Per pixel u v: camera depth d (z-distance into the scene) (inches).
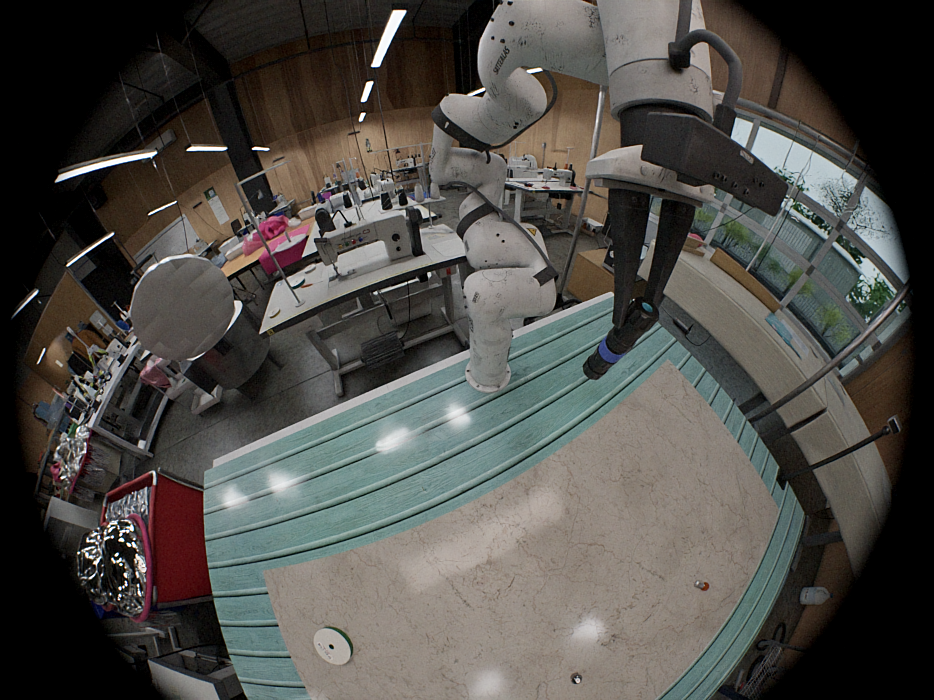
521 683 6.60
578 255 69.54
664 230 4.95
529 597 11.53
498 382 22.98
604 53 2.51
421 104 150.31
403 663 8.01
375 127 153.81
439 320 74.30
